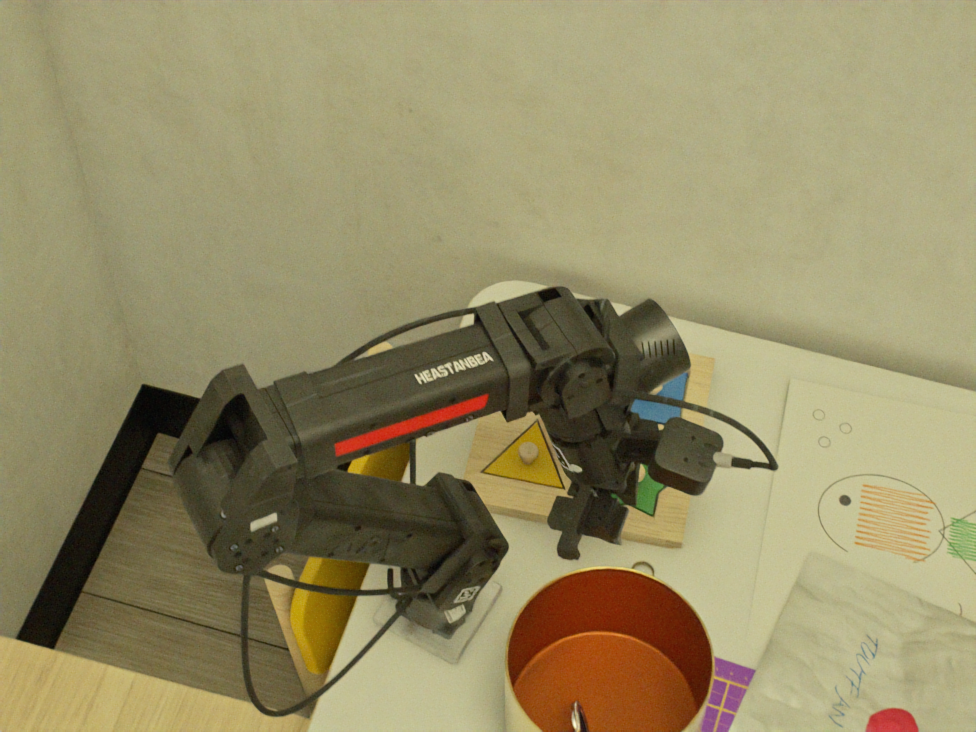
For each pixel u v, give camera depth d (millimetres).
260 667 1957
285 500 1083
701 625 1300
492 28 1390
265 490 1061
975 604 1451
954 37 1261
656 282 1605
